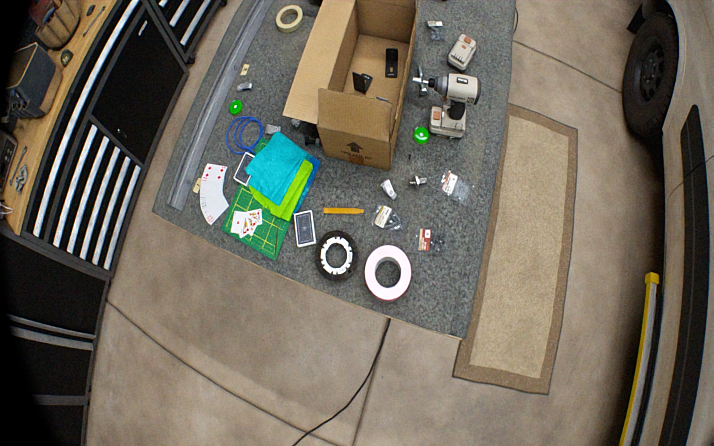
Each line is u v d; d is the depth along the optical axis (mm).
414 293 1043
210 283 1833
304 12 1351
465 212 1111
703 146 1129
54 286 1245
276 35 1319
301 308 1804
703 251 1026
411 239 1089
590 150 2058
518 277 1836
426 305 1033
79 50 1196
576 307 1783
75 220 1389
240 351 1731
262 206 1116
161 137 2102
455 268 1063
